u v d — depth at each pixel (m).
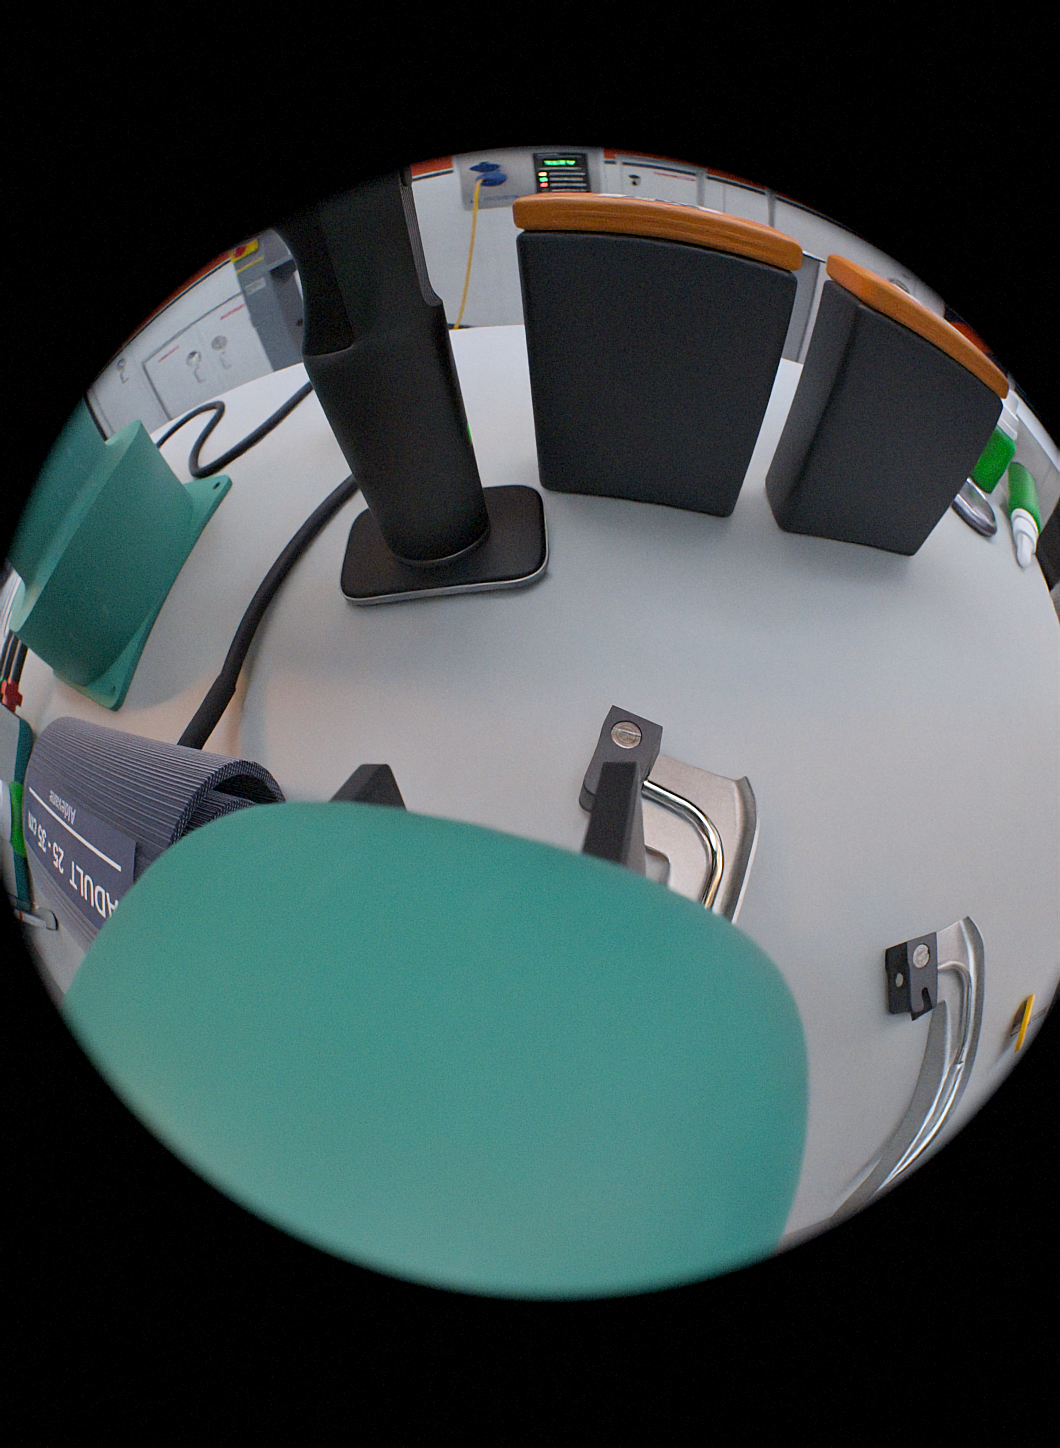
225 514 0.176
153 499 0.135
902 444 0.099
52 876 0.069
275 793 0.122
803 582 0.149
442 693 0.141
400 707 0.140
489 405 0.185
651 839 0.118
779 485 0.146
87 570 0.107
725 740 0.133
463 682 0.141
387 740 0.137
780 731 0.133
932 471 0.104
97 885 0.069
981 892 0.109
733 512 0.159
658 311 0.085
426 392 0.086
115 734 0.106
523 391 0.188
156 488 0.136
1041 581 0.153
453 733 0.137
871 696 0.135
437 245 0.926
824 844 0.122
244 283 0.588
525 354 0.201
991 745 0.126
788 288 0.063
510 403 0.184
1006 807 0.118
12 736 0.112
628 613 0.146
